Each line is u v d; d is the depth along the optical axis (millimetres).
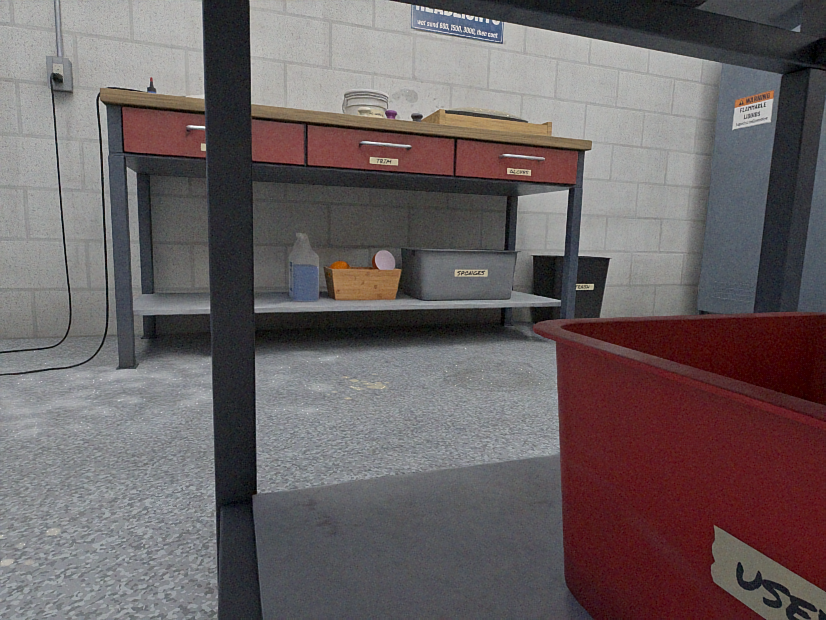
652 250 3145
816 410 196
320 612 360
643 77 2951
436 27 2508
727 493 246
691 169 3159
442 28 2518
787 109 722
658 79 2987
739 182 2850
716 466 250
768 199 750
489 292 2290
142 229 2136
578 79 2812
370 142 1815
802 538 214
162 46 2140
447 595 380
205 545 758
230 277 484
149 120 1619
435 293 2204
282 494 521
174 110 1652
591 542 350
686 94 3068
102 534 778
